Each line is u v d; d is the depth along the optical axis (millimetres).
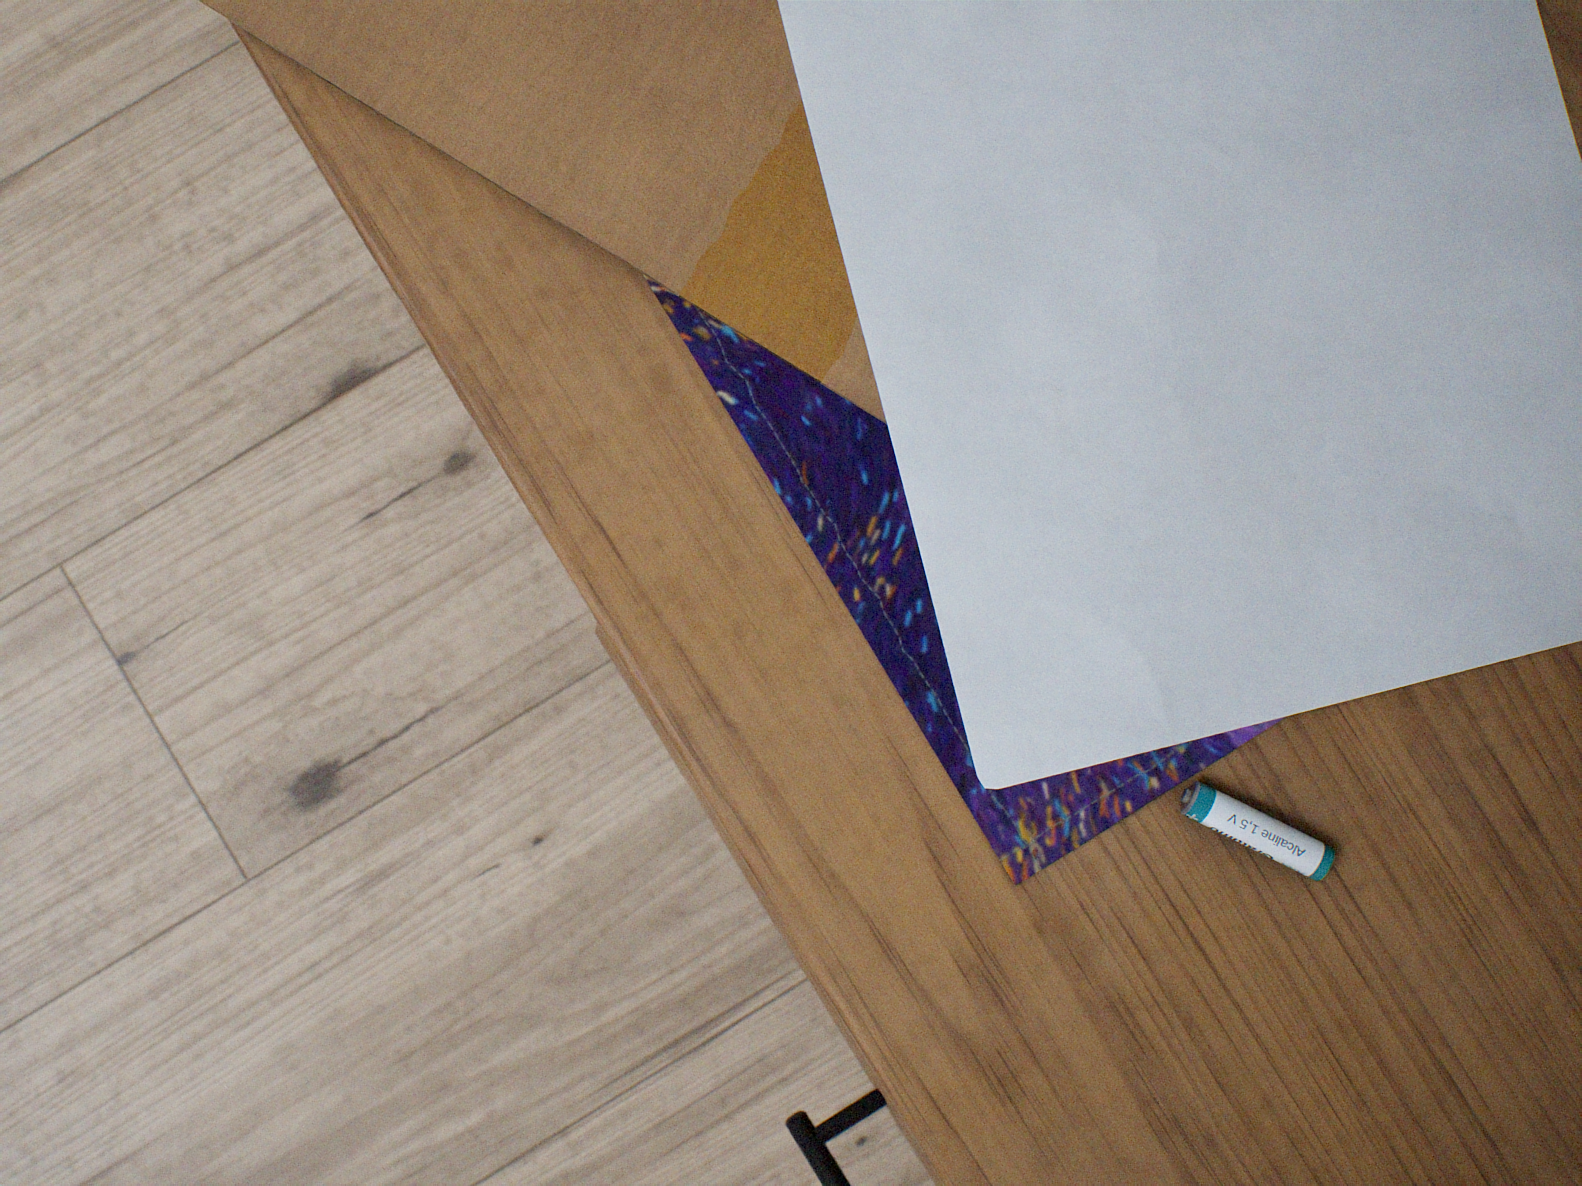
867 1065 805
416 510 1143
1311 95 629
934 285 624
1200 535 620
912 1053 609
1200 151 627
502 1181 1112
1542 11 637
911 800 615
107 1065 1116
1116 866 614
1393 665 618
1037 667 617
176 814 1128
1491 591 620
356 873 1126
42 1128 1113
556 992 1120
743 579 621
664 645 619
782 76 628
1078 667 617
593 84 629
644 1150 1113
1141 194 626
